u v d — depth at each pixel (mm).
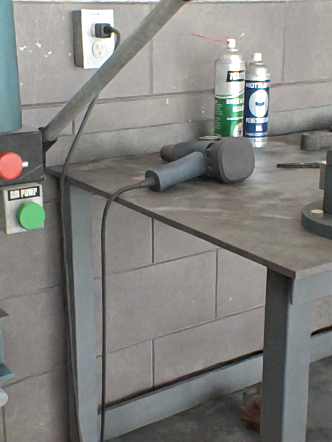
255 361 2021
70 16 1497
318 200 1288
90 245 1570
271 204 1263
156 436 1802
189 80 1705
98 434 1765
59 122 1043
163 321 1850
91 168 1521
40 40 1473
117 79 1595
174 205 1255
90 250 1573
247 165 1392
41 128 1093
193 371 1957
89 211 1546
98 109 1587
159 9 793
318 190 1354
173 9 784
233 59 1605
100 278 1704
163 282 1817
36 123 1513
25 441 1703
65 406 1743
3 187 1071
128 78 1610
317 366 2143
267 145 1760
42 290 1627
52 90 1515
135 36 841
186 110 1722
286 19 1829
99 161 1586
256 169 1518
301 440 1102
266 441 1108
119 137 1614
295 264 981
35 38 1466
